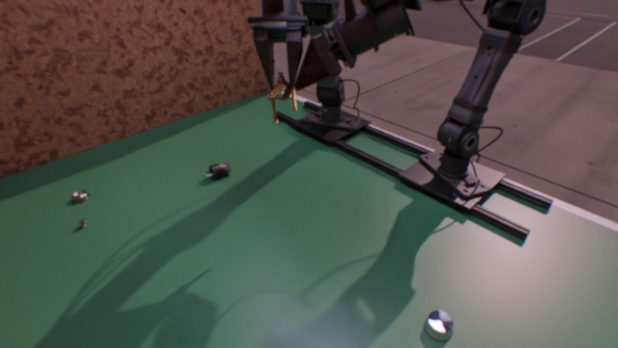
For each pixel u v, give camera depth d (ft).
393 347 1.699
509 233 2.327
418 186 2.765
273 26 1.853
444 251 2.213
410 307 1.881
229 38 4.027
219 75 4.134
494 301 1.899
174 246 2.313
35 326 1.846
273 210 2.599
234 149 3.395
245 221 2.504
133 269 2.156
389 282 2.023
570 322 1.784
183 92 3.913
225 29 3.948
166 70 3.684
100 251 2.293
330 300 1.932
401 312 1.858
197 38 3.770
